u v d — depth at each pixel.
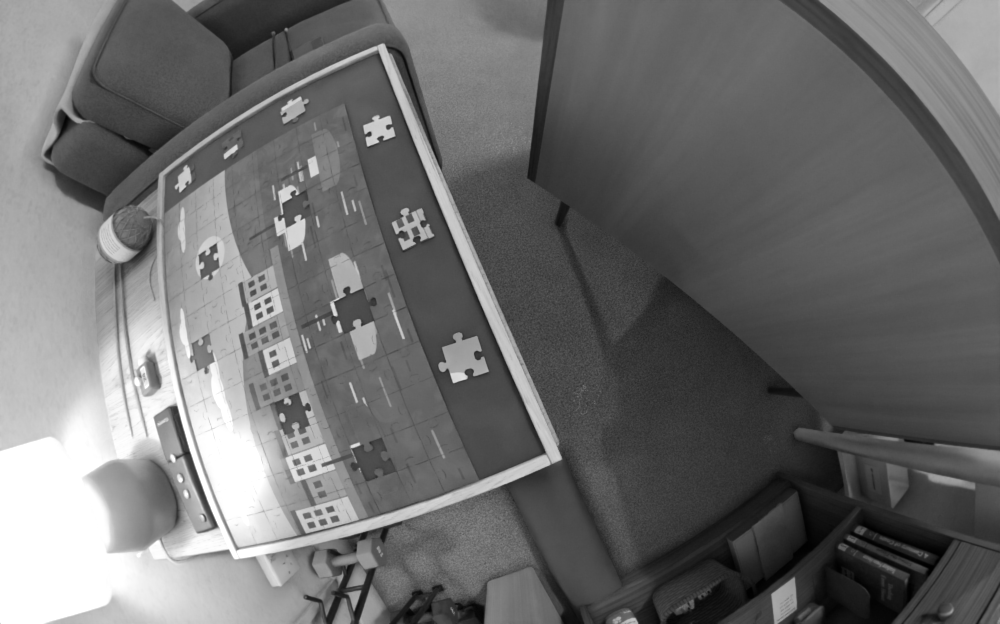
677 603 0.621
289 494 0.293
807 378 0.593
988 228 0.129
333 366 0.320
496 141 1.045
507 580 0.779
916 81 0.134
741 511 0.813
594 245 0.985
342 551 0.765
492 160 1.032
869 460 0.617
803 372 0.589
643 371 0.922
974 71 0.599
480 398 0.319
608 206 0.637
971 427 0.247
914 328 0.279
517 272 0.968
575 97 0.439
